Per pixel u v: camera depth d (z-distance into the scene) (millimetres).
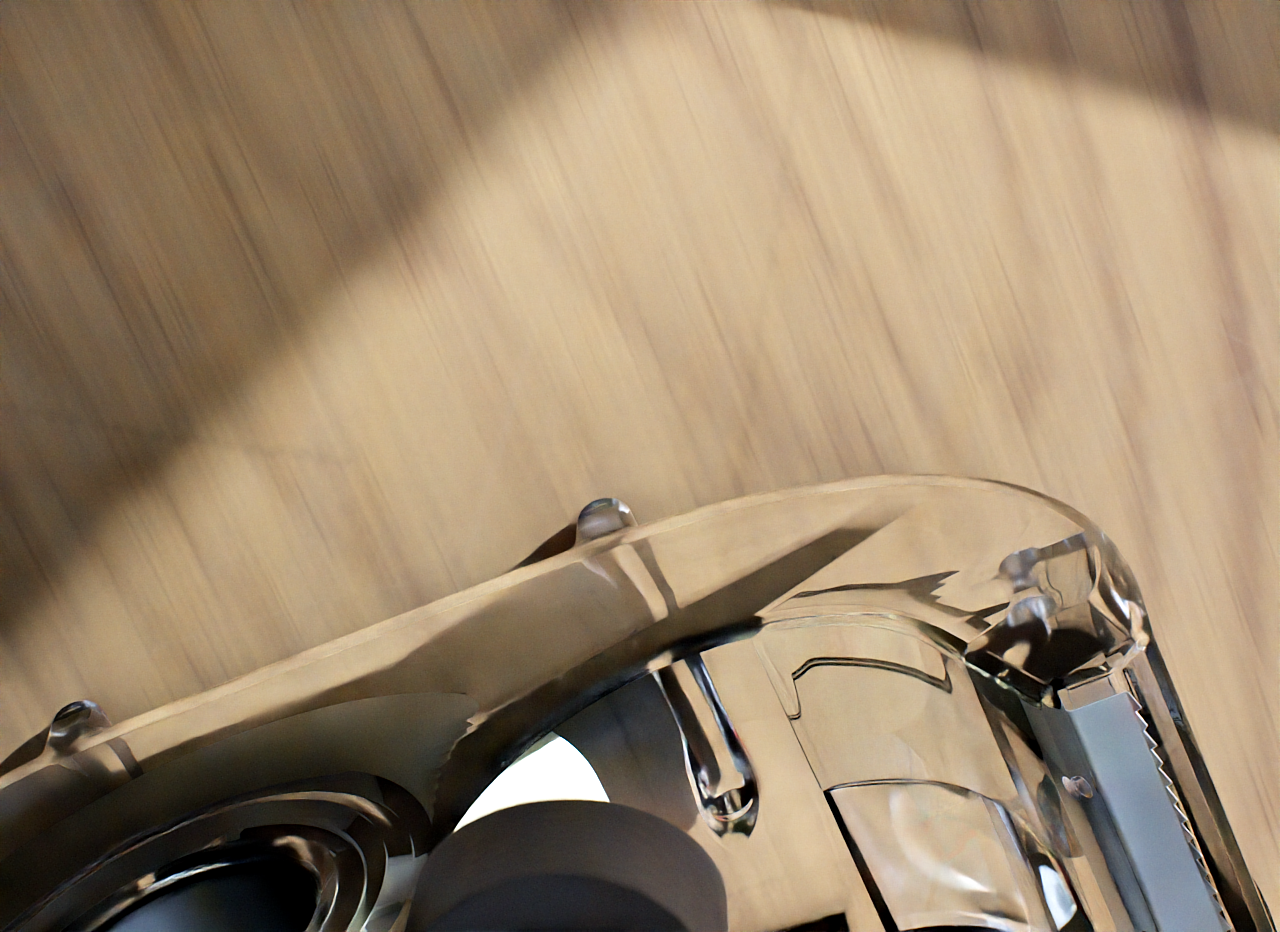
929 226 219
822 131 216
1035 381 224
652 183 217
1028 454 226
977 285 221
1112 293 221
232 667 233
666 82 215
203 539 228
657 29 213
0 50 213
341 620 231
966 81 215
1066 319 222
